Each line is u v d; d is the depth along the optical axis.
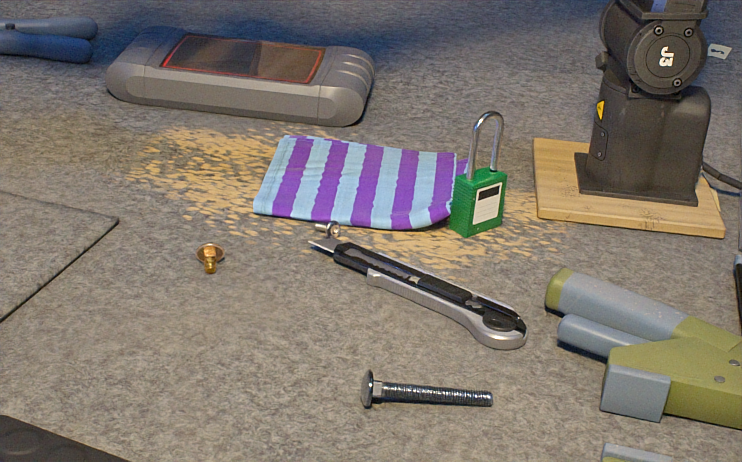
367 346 0.750
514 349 0.761
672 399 0.701
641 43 0.888
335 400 0.696
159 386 0.694
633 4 0.898
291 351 0.738
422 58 1.253
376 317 0.782
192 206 0.903
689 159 0.947
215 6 1.355
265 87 1.050
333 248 0.844
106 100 1.078
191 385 0.697
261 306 0.782
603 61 0.968
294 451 0.650
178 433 0.656
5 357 0.708
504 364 0.744
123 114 1.052
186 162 0.973
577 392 0.723
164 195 0.916
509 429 0.684
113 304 0.770
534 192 0.976
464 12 1.414
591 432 0.688
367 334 0.762
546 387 0.725
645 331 0.760
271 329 0.758
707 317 0.817
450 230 0.903
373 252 0.840
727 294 0.849
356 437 0.666
